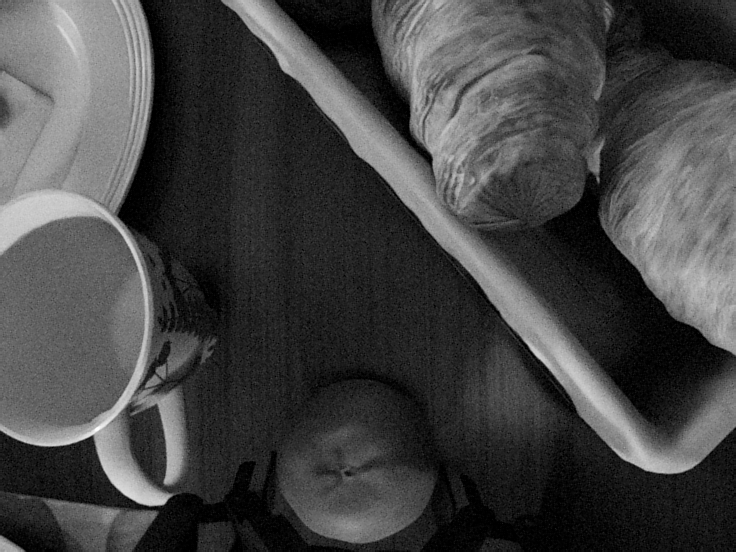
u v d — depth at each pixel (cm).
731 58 20.7
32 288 24.8
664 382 22.3
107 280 28.6
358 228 29.1
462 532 19.1
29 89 29.6
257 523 18.7
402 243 28.7
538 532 20.1
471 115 16.8
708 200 14.7
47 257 24.7
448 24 17.5
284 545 17.7
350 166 29.5
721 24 19.9
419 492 23.4
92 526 29.1
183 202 30.6
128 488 20.6
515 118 16.1
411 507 23.4
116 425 20.9
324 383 28.6
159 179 31.0
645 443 16.8
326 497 22.8
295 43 19.8
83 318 28.0
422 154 28.3
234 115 30.7
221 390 29.3
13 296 23.9
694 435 16.7
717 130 14.8
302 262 29.3
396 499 22.8
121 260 28.0
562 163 16.1
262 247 29.7
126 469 20.4
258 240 29.8
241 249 29.9
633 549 25.5
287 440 24.4
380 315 28.5
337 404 24.1
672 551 25.2
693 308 16.3
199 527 20.1
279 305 29.3
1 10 33.2
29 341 24.7
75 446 30.2
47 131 31.7
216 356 29.5
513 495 26.7
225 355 29.5
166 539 18.1
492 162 16.2
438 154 17.6
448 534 18.9
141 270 19.8
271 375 29.0
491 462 27.0
